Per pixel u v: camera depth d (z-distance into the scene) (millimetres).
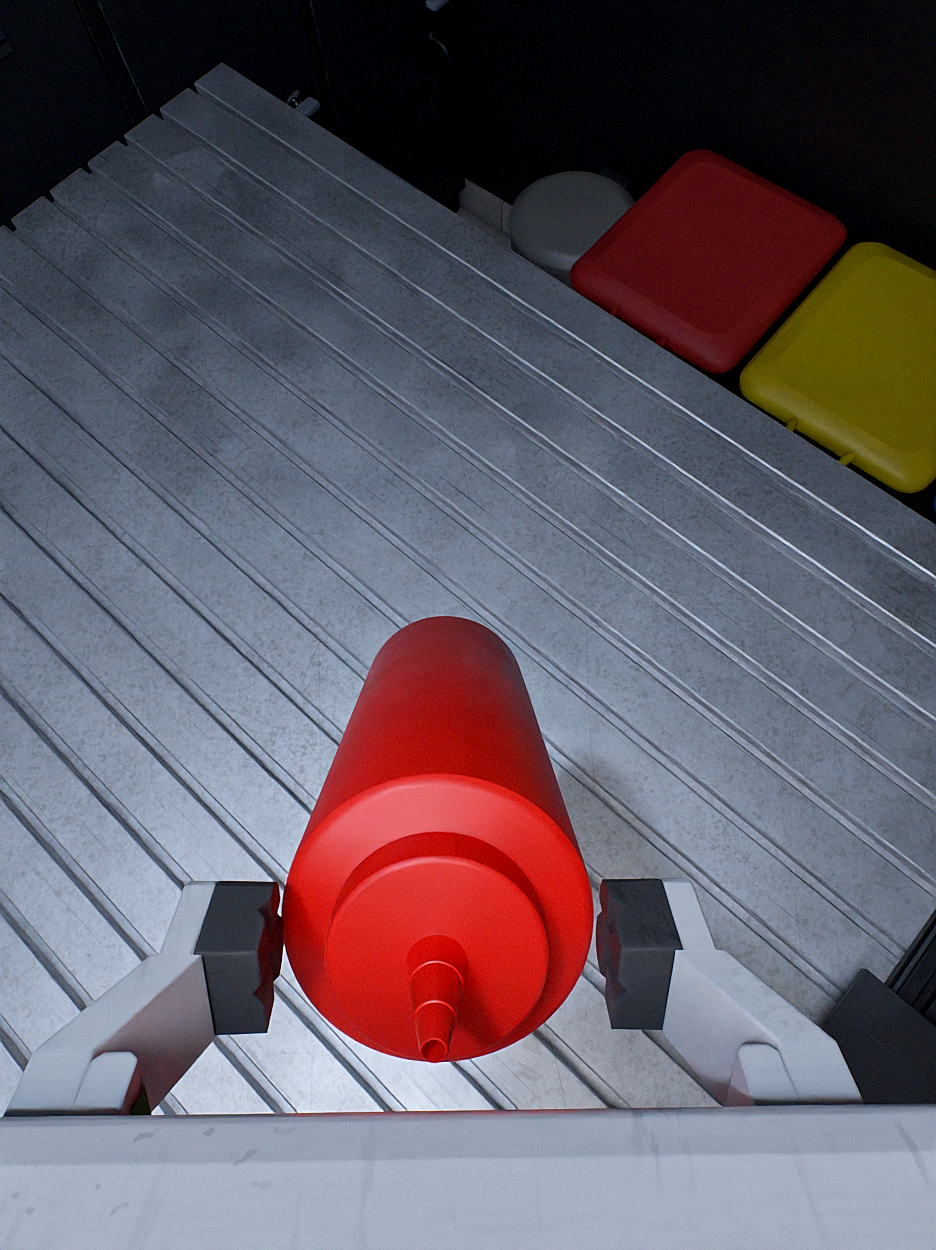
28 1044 587
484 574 697
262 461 749
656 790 627
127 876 625
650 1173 92
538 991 142
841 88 1198
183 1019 127
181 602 703
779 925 589
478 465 749
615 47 1395
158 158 891
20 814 653
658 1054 564
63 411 781
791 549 694
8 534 736
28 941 616
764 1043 117
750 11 1203
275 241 841
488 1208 88
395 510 724
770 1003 121
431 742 164
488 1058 569
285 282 821
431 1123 97
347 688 668
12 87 1052
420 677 215
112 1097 106
